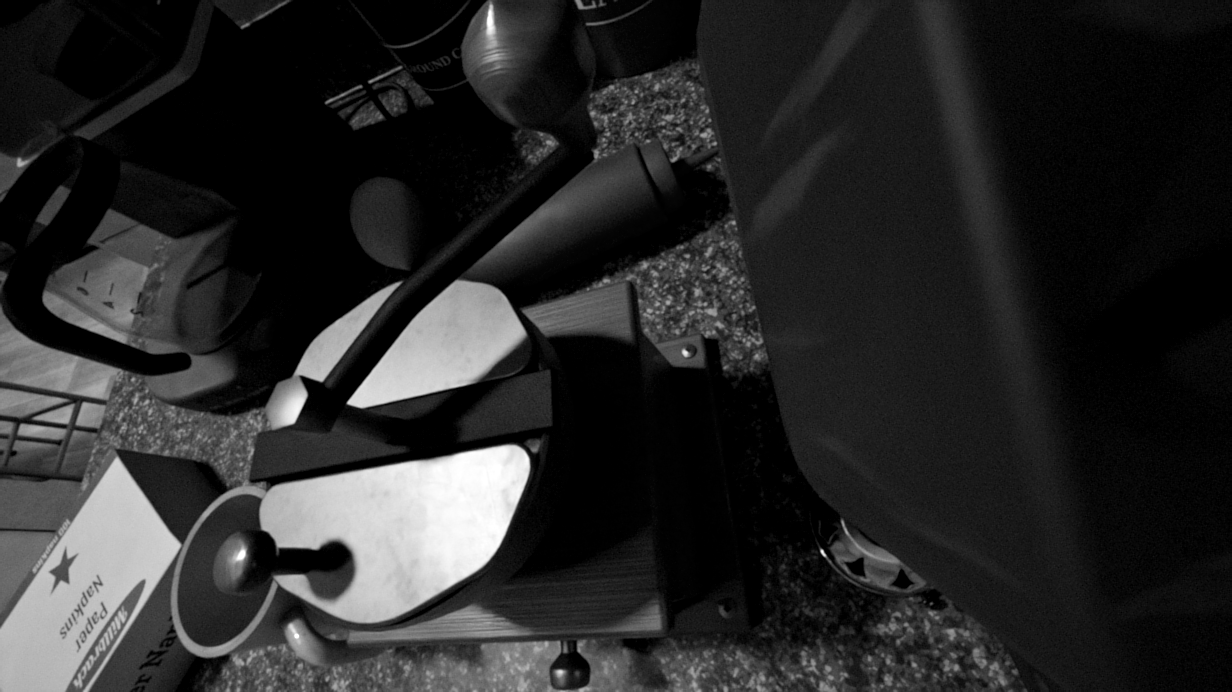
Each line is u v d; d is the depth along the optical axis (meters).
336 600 0.157
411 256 0.412
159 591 0.347
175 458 0.453
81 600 0.367
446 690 0.308
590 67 0.118
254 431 0.449
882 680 0.235
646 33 0.389
